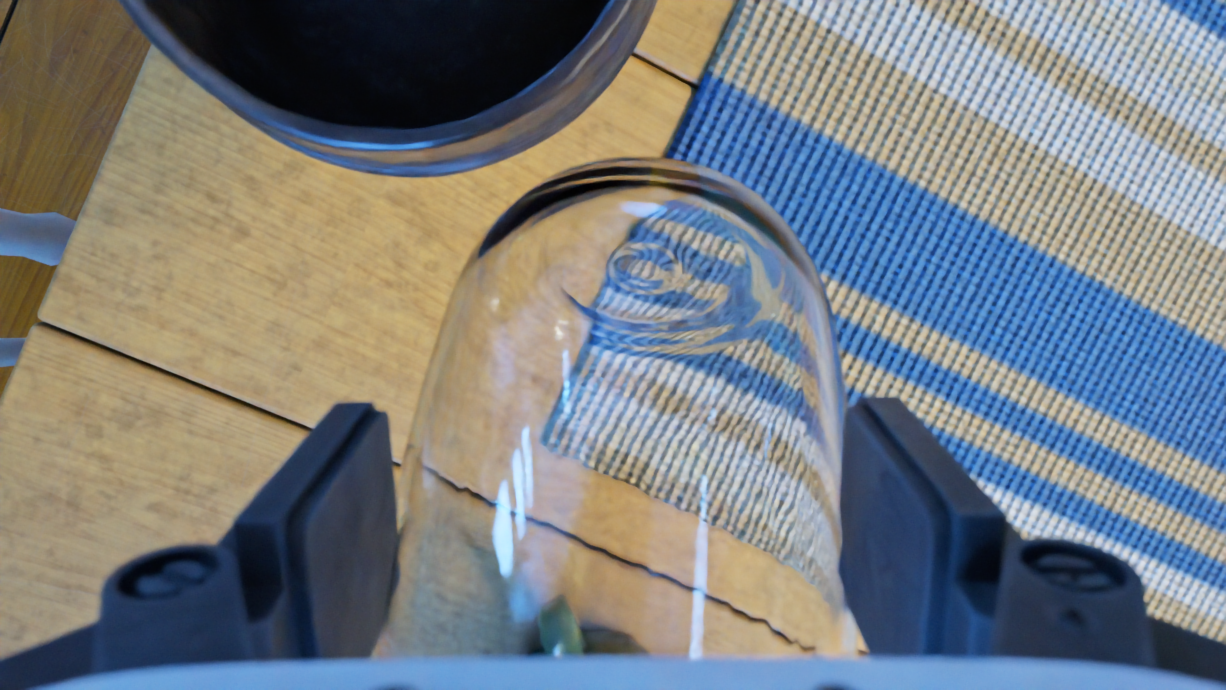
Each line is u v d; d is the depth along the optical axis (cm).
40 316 31.3
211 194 31.5
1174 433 38.9
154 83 30.7
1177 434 38.9
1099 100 36.0
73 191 100.3
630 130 33.5
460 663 6.3
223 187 31.5
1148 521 39.3
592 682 6.0
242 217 31.8
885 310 35.9
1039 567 8.9
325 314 32.7
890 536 11.0
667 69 33.5
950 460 10.6
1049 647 7.5
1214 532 40.0
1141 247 37.3
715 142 33.8
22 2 96.8
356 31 26.1
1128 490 39.0
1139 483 39.0
